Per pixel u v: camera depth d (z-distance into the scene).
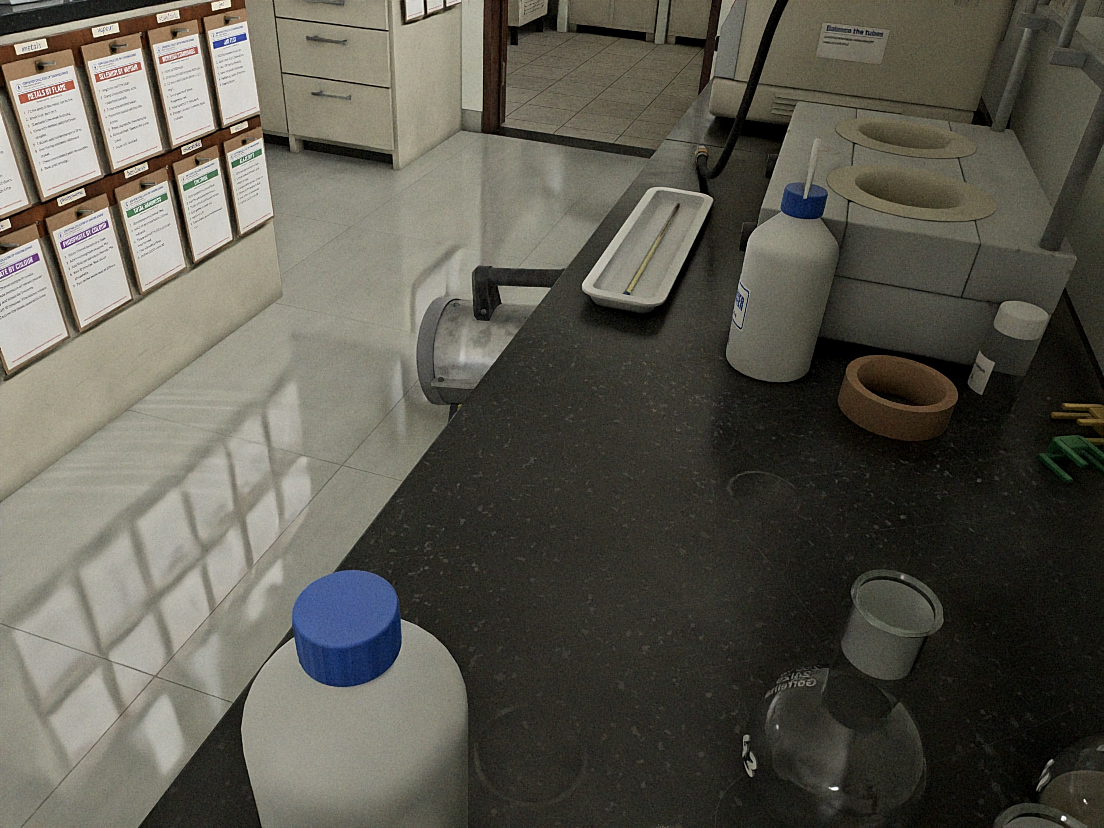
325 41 3.230
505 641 0.493
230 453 1.879
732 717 0.458
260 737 0.283
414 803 0.286
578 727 0.448
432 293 2.584
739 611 0.523
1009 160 0.924
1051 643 0.515
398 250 2.832
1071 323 0.884
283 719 0.281
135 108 1.781
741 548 0.570
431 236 2.945
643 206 1.040
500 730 0.444
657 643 0.498
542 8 5.979
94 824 1.177
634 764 0.432
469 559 0.546
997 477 0.653
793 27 1.330
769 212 0.759
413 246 2.866
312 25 3.258
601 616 0.513
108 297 1.823
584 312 0.841
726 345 0.802
